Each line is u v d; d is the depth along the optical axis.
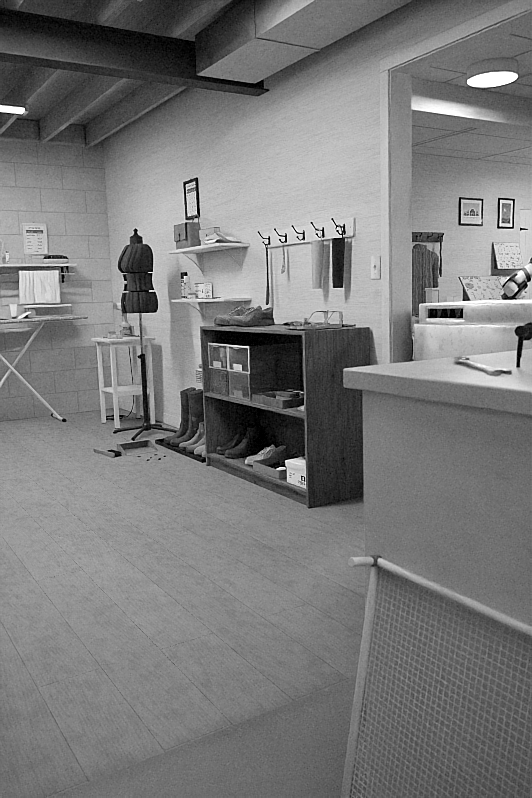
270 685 1.886
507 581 1.046
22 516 3.441
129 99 5.366
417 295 7.195
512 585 1.039
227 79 3.821
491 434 1.043
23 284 6.008
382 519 1.279
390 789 1.341
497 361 1.330
